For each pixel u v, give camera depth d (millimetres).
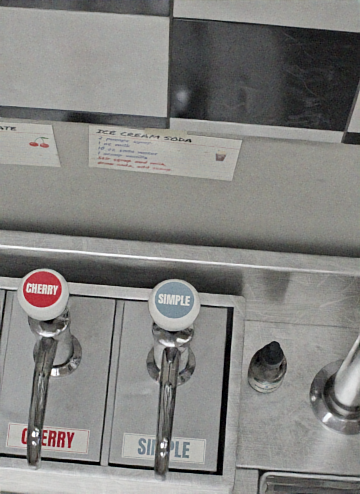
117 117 951
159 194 1091
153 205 1114
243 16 806
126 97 920
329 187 1049
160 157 1021
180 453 1112
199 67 871
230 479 1107
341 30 811
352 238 1146
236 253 1157
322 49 835
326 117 923
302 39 825
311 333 1285
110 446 1115
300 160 1007
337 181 1037
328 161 1004
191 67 872
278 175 1036
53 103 938
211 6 798
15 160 1048
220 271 1166
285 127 946
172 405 1016
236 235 1162
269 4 790
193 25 821
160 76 888
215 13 806
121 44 851
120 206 1122
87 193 1101
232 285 1198
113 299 1172
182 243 1191
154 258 1155
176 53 856
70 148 1020
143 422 1124
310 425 1246
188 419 1126
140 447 1114
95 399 1132
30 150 1028
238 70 871
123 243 1160
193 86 897
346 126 937
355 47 828
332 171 1020
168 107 933
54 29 839
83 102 933
